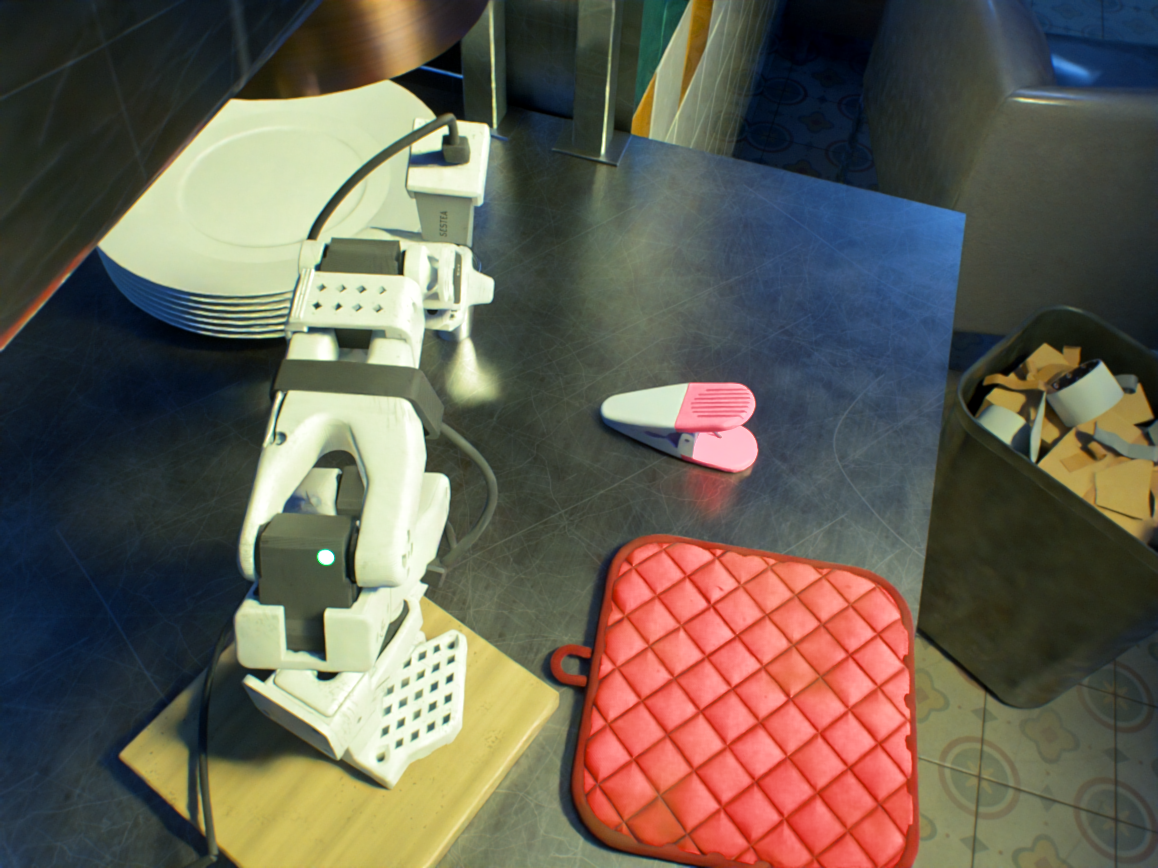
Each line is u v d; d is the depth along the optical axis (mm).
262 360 691
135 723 533
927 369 713
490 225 785
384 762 494
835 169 2270
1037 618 1319
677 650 560
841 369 709
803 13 2384
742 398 621
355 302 393
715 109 1508
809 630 571
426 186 454
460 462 646
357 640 344
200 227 701
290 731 516
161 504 617
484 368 695
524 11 807
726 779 517
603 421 671
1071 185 1312
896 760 527
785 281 761
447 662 531
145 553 595
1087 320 1323
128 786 512
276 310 660
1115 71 1672
